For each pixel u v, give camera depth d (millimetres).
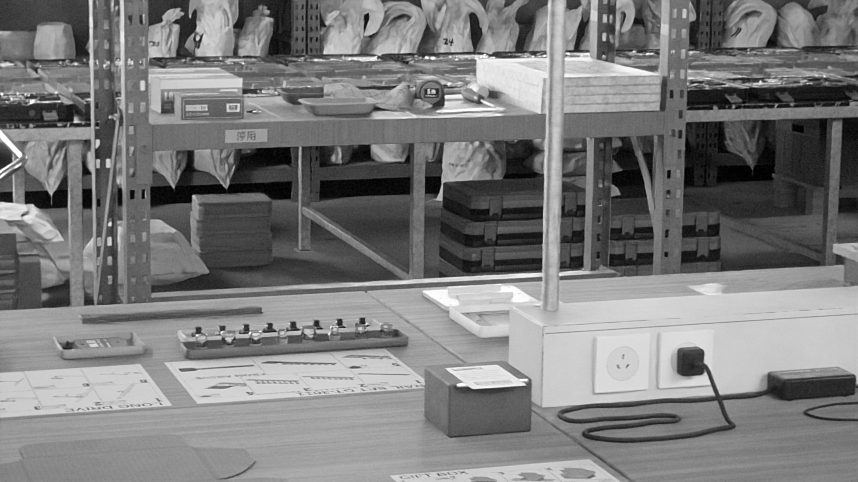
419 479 2565
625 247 7137
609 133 5036
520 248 7020
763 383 3014
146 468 2587
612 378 2925
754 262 8192
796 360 3024
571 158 9563
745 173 10553
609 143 5557
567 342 2902
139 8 4624
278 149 9975
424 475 2582
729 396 2966
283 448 2694
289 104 5109
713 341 2975
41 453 2645
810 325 3022
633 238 7162
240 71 7517
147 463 2608
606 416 2845
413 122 4872
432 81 5088
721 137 10158
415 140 4881
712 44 9991
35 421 2806
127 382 3018
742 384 3003
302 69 7604
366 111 4922
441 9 9656
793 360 3023
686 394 2977
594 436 2749
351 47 9359
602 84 5031
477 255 6980
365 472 2593
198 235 7932
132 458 2629
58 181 9029
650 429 2808
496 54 8345
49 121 6366
